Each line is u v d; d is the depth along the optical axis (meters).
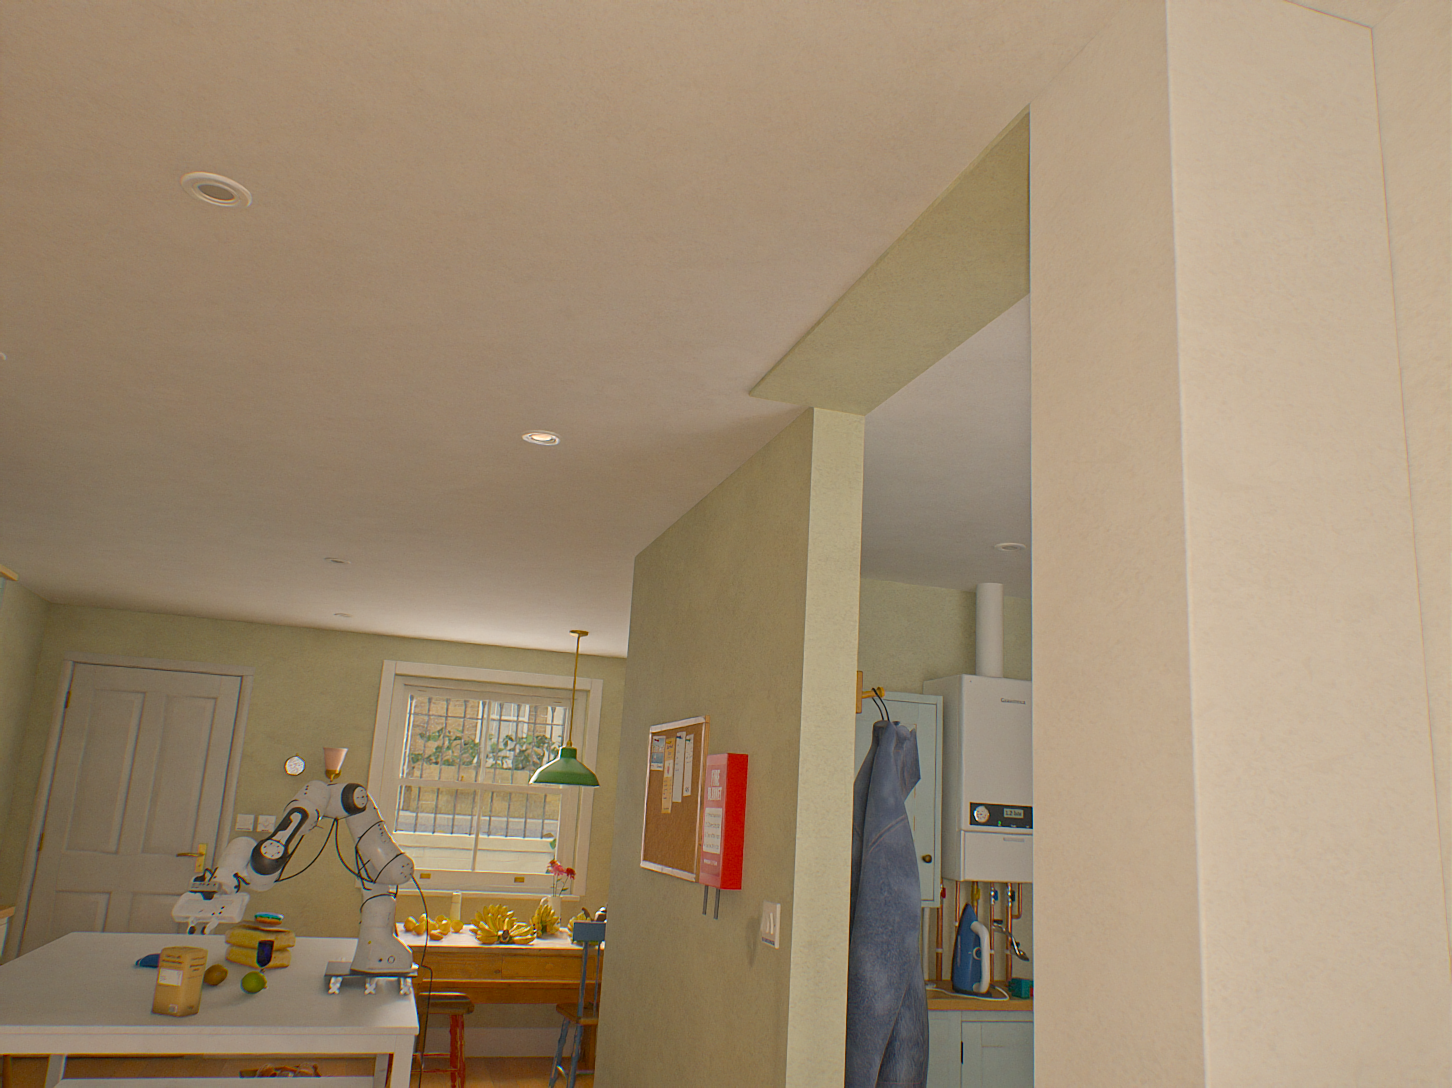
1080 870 1.095
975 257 1.741
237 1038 2.952
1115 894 1.040
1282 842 0.971
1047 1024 1.115
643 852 3.342
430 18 1.295
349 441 2.897
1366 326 1.126
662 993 3.001
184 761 6.063
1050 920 1.132
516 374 2.369
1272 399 1.069
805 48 1.307
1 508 3.885
